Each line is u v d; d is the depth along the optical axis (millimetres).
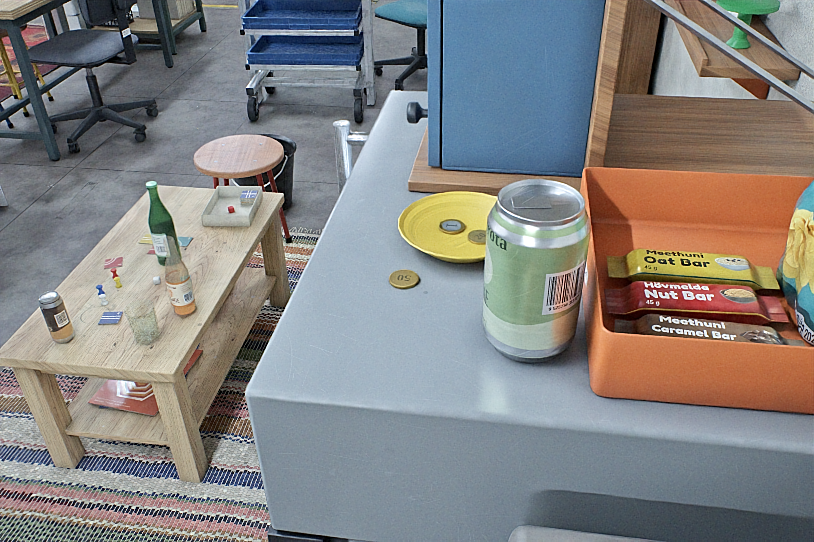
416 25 4124
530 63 646
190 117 4101
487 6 623
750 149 747
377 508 537
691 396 466
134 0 3655
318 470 522
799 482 458
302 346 525
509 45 639
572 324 493
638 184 630
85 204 3308
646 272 558
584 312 543
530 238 445
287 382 495
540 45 635
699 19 1357
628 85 2423
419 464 502
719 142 761
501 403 476
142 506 1954
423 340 529
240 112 4150
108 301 1992
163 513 1935
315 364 509
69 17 5027
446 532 541
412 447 494
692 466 464
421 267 604
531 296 465
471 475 501
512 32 633
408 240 603
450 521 533
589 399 478
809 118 807
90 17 3390
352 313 555
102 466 2067
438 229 645
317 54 3863
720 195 626
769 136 771
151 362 1787
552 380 493
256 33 3810
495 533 533
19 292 2764
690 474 469
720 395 462
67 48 3598
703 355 446
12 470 2061
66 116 3887
